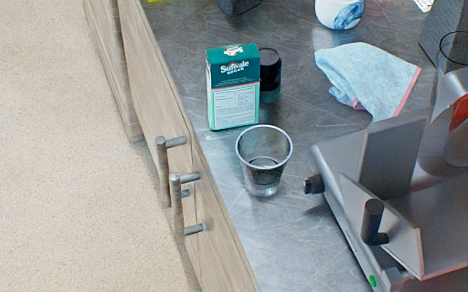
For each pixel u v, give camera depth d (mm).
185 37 1717
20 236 2487
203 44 1703
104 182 2611
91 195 2580
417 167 1372
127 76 2426
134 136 2633
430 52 1660
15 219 2526
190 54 1685
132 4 1902
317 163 1420
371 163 1217
